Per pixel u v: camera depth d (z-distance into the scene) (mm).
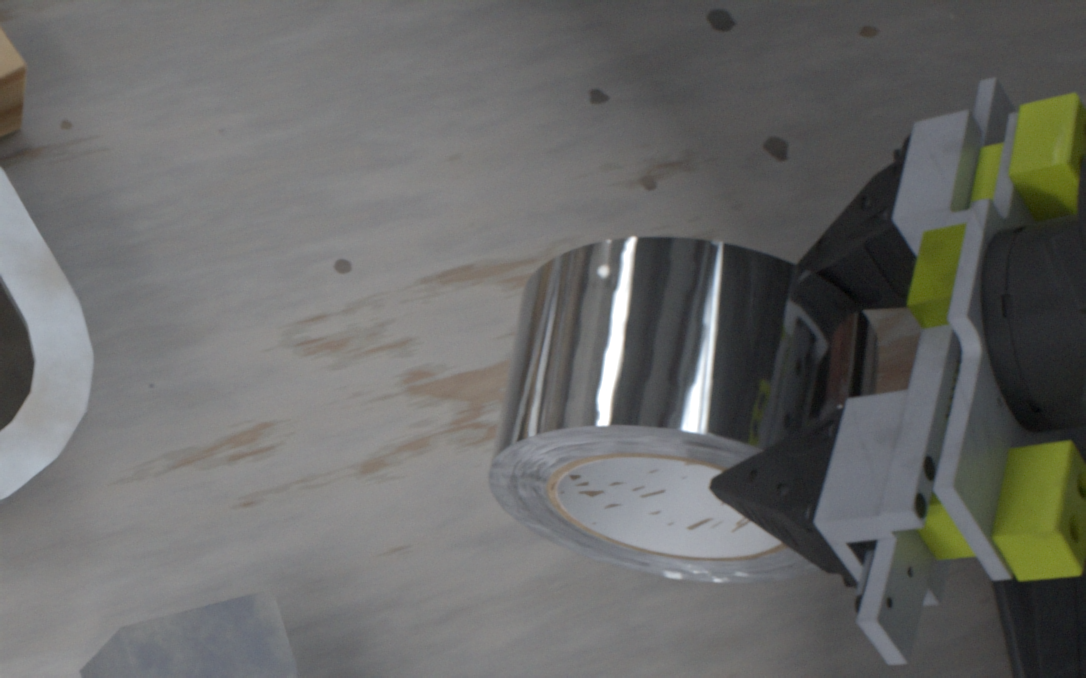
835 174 983
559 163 968
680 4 1012
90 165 946
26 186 939
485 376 923
